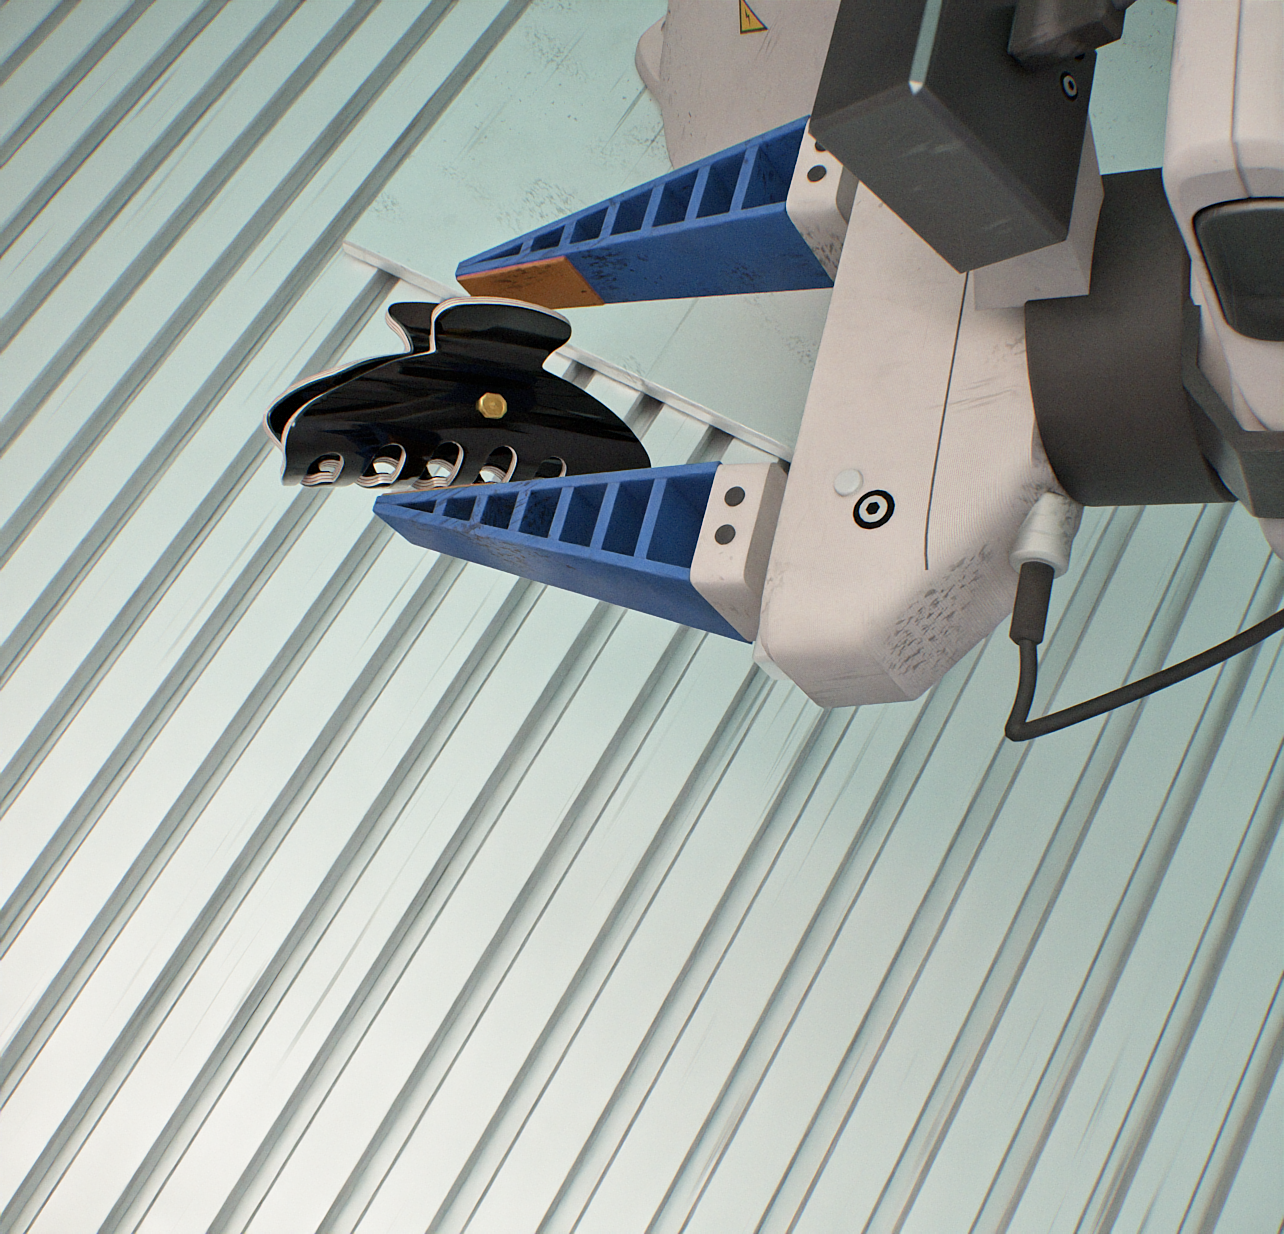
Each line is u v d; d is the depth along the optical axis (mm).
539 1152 556
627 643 633
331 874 596
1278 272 251
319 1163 553
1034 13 268
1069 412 308
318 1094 574
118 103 742
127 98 747
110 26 760
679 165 710
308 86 744
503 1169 554
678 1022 587
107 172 723
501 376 416
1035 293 305
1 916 587
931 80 254
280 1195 549
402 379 398
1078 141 281
